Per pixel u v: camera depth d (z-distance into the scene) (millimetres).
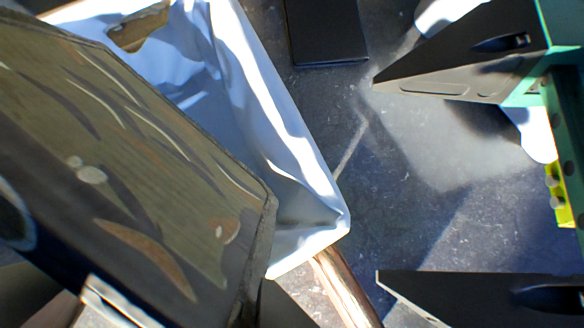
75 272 74
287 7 389
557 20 122
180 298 85
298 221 254
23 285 74
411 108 392
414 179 375
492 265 365
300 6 391
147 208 106
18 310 66
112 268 77
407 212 367
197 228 117
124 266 80
